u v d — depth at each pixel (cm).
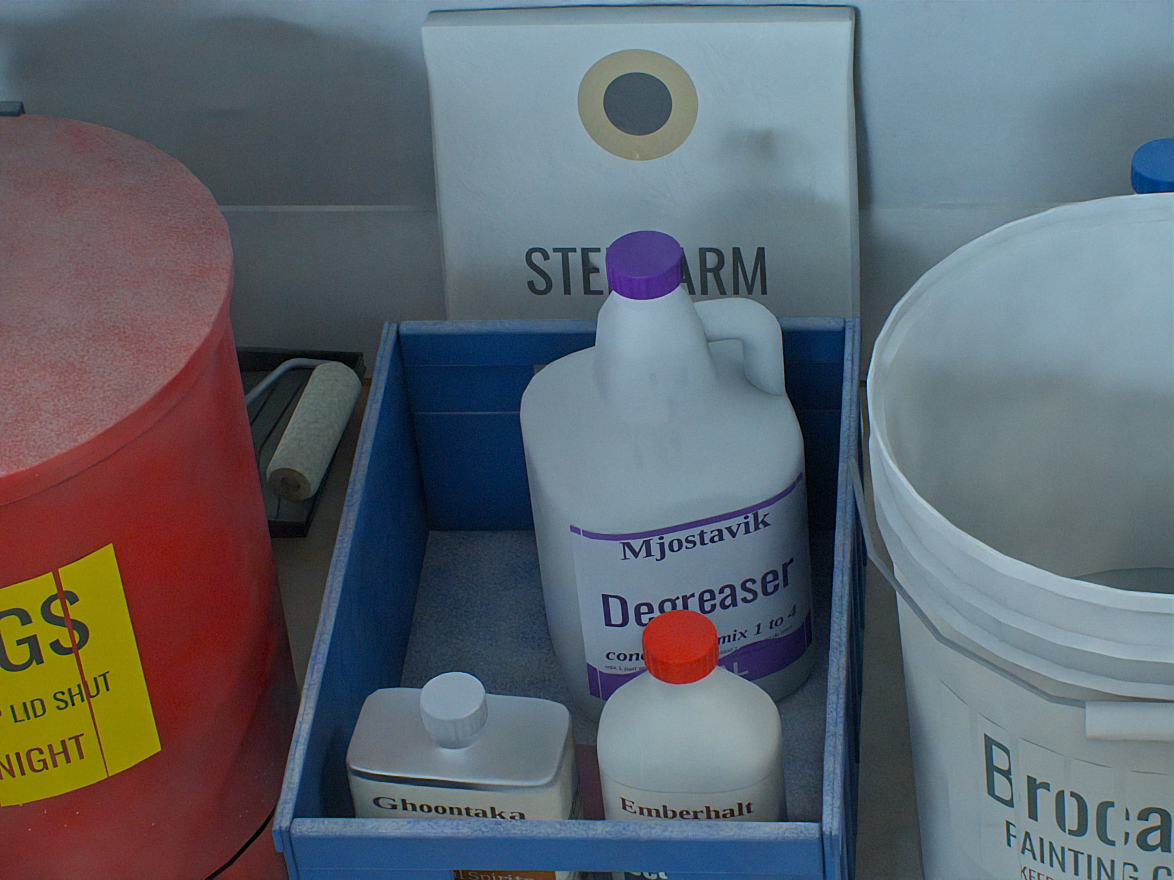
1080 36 196.3
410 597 193.9
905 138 202.7
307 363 209.4
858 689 185.9
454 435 195.2
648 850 158.6
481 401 193.2
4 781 166.4
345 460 212.2
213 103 206.8
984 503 174.6
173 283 162.1
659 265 171.7
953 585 151.4
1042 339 170.2
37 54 205.9
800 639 184.4
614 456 175.3
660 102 197.6
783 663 184.4
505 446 195.4
